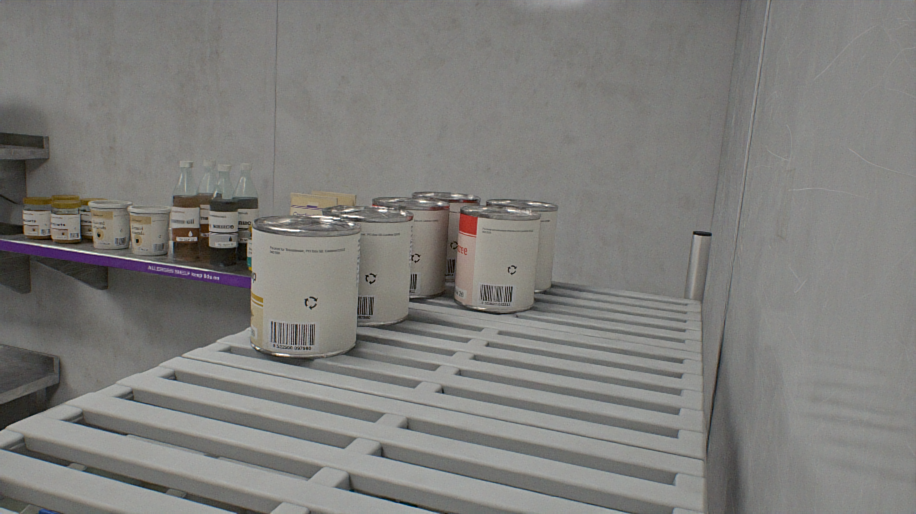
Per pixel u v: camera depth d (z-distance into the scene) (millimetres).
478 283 857
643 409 581
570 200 1816
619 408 580
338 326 657
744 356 688
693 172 1710
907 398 210
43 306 2464
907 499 199
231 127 2108
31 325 2496
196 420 504
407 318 826
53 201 2049
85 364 2442
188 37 2109
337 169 2016
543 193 1835
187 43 2113
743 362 690
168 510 389
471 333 764
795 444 373
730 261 1066
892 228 248
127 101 2216
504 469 466
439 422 531
